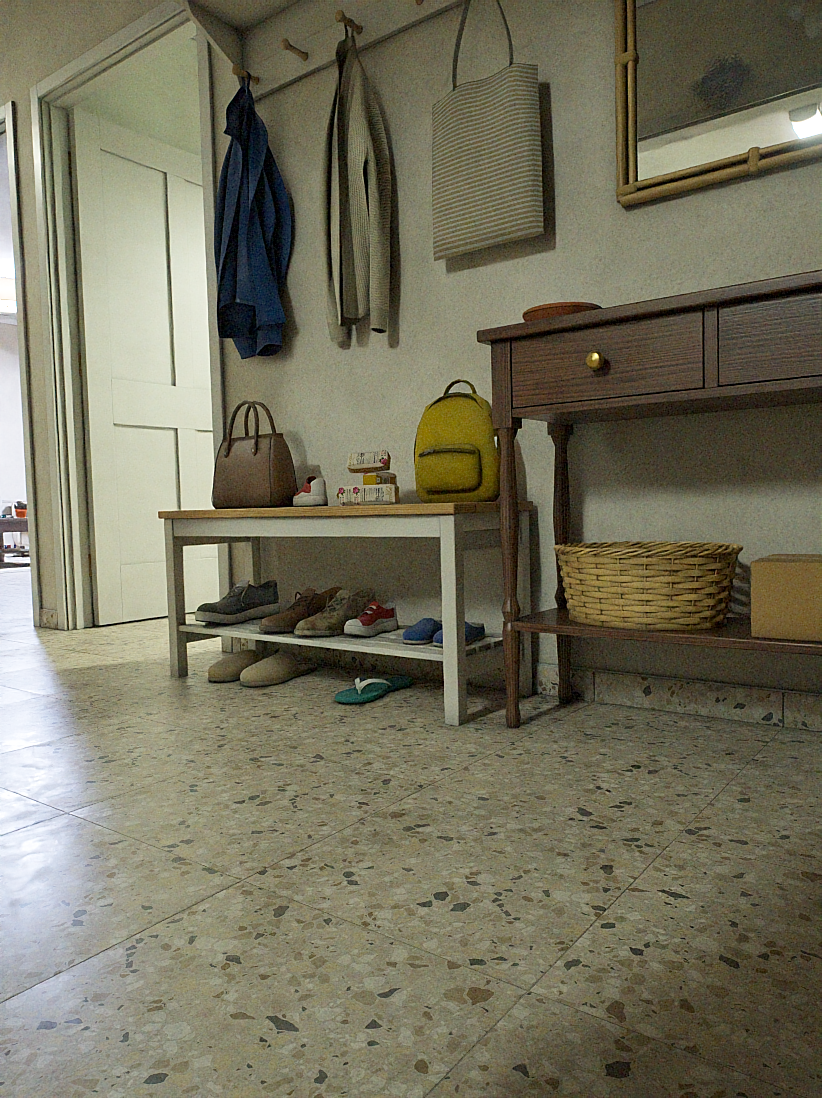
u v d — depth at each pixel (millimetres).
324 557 2311
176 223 3471
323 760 1451
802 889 931
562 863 1013
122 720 1767
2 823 1193
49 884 993
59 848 1099
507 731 1604
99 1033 706
